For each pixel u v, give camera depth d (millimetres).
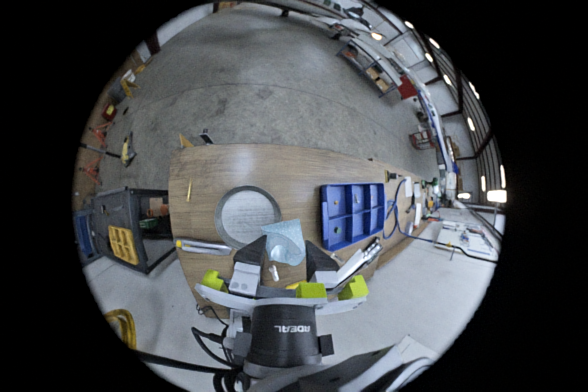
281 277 320
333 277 100
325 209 302
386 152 2009
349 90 1676
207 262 257
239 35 834
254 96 1198
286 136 1359
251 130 1234
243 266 98
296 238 164
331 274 103
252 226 277
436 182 740
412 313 164
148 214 772
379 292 365
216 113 1083
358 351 130
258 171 288
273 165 298
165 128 866
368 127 1813
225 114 1120
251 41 977
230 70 1024
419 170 2948
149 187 868
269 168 296
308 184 328
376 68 2178
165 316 162
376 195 418
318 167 335
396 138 2223
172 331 119
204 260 255
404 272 424
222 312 266
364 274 442
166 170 949
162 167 924
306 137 1435
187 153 229
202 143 1076
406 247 683
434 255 411
